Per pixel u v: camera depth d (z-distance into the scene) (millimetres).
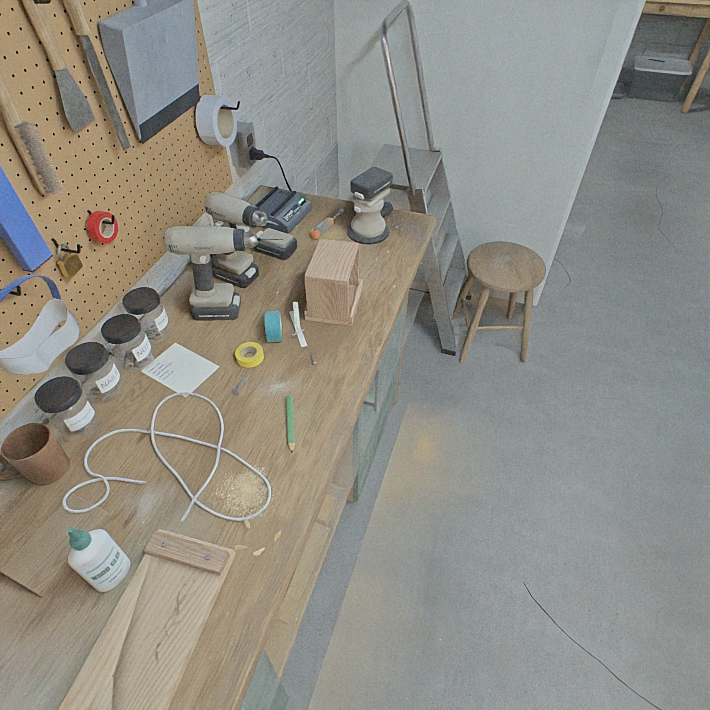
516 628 1623
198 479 973
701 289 2728
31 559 856
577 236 3060
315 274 1169
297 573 1547
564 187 2171
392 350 1742
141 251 1202
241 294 1336
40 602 828
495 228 2406
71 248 1006
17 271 905
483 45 1903
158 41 1032
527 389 2273
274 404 1093
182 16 1077
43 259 890
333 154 2346
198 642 788
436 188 2254
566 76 1889
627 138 3917
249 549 883
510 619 1641
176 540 857
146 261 1228
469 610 1658
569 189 2170
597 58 1822
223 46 1364
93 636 794
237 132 1453
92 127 988
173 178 1252
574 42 1811
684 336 2493
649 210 3245
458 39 1915
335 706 1487
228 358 1183
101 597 832
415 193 1929
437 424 2146
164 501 943
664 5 3790
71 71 917
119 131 1013
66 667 767
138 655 760
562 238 3047
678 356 2405
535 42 1846
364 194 1383
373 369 1163
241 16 1411
